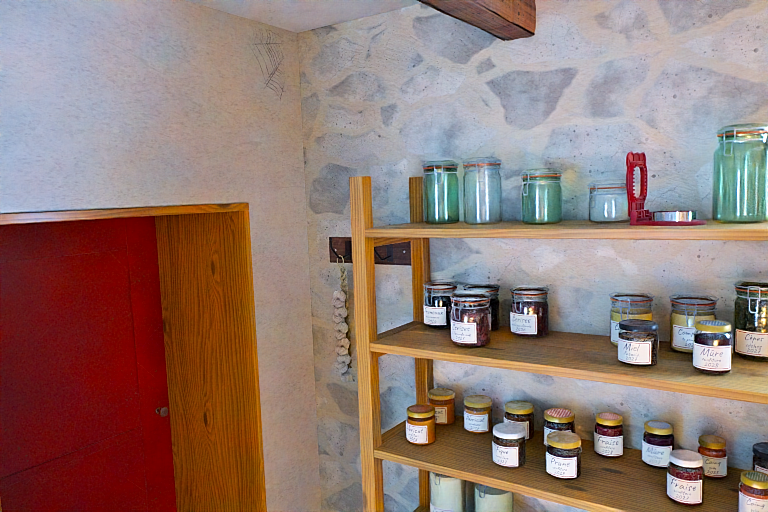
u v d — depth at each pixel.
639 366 1.358
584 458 1.591
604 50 1.580
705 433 1.541
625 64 1.556
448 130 1.852
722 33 1.432
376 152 2.005
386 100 1.963
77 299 1.978
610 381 1.315
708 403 1.530
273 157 2.056
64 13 1.464
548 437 1.495
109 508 2.088
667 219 1.310
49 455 1.915
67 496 1.966
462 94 1.814
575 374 1.356
